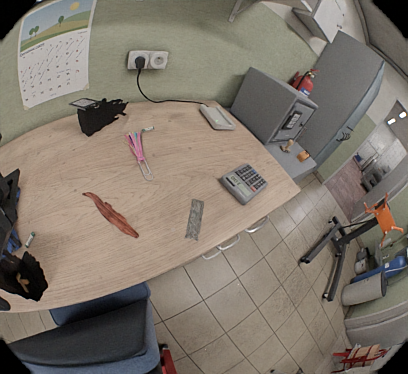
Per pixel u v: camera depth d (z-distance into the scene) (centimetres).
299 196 175.3
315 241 141.3
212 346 66.1
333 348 61.6
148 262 26.9
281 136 74.7
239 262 107.8
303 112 64.3
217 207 38.9
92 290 19.8
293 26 45.7
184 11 30.8
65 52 22.0
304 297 100.1
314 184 206.4
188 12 31.7
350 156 161.3
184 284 88.7
